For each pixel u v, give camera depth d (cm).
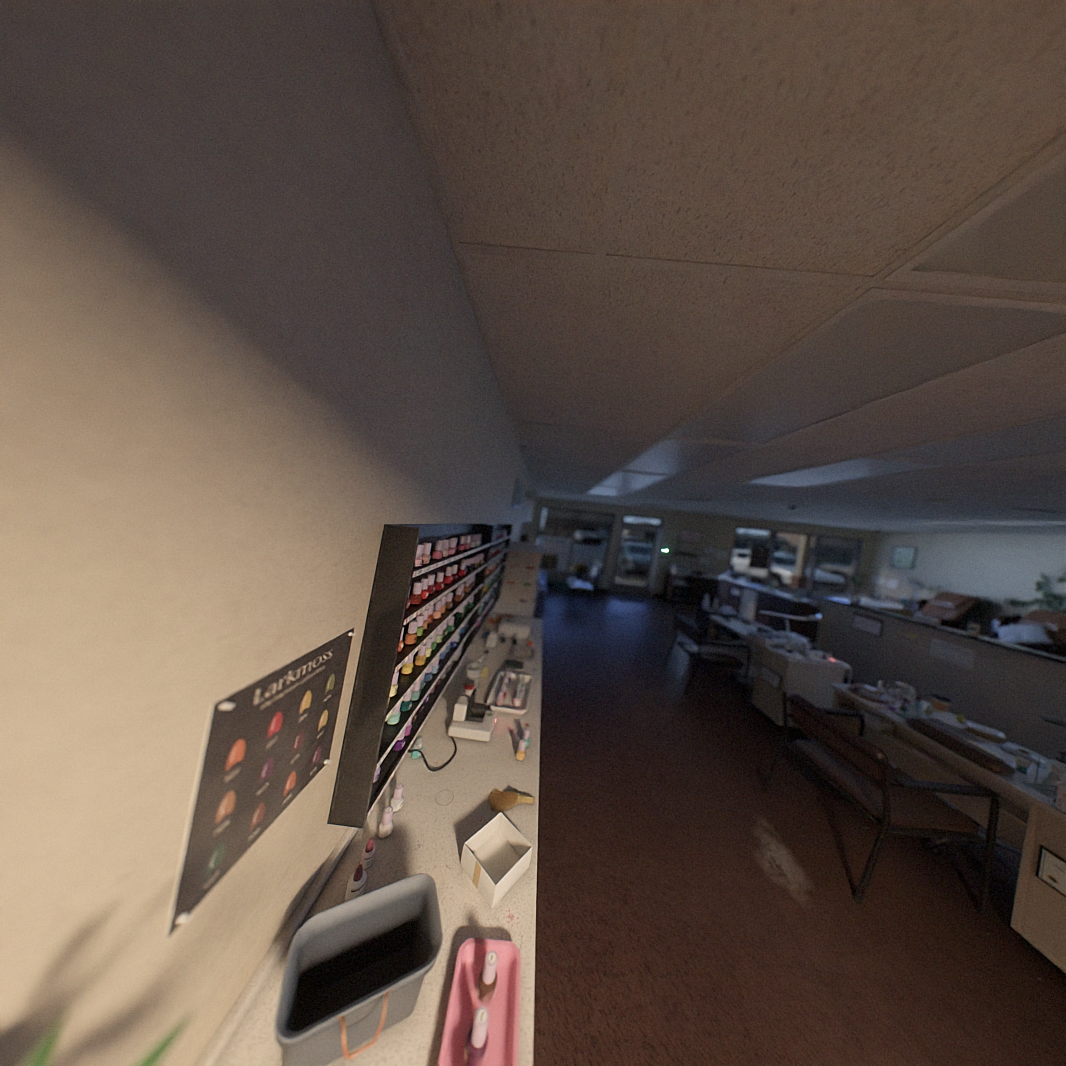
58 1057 26.0
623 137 47.7
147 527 25.4
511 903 62.6
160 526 26.3
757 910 123.3
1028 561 485.1
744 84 41.1
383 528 62.8
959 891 138.5
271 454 35.2
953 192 50.7
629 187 54.9
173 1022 36.0
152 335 23.6
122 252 21.3
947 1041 94.5
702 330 90.4
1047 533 448.6
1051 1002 105.6
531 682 144.5
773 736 237.7
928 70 38.3
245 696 37.4
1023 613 480.7
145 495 24.9
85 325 20.3
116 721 25.7
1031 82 38.5
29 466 19.2
